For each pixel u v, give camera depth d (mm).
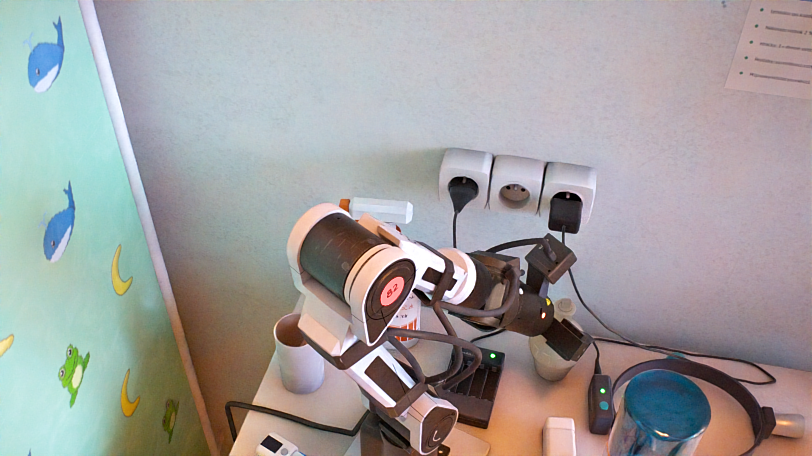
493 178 943
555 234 1033
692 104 862
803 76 808
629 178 947
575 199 939
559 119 914
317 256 600
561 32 840
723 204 941
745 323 1063
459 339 689
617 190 963
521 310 849
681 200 951
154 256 1130
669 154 911
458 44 878
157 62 990
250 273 1227
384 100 952
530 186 938
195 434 1381
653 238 1000
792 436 953
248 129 1031
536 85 891
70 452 900
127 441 1072
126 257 1036
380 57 912
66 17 831
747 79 825
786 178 896
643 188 952
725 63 821
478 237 1067
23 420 791
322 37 912
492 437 968
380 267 571
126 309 1045
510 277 802
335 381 1031
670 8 795
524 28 847
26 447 799
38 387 819
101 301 966
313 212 616
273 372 1041
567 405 1005
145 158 1110
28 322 792
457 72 903
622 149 922
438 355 1067
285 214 1121
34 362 808
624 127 901
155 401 1173
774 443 962
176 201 1155
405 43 893
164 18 943
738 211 942
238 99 1001
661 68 842
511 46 865
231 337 1354
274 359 1058
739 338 1084
